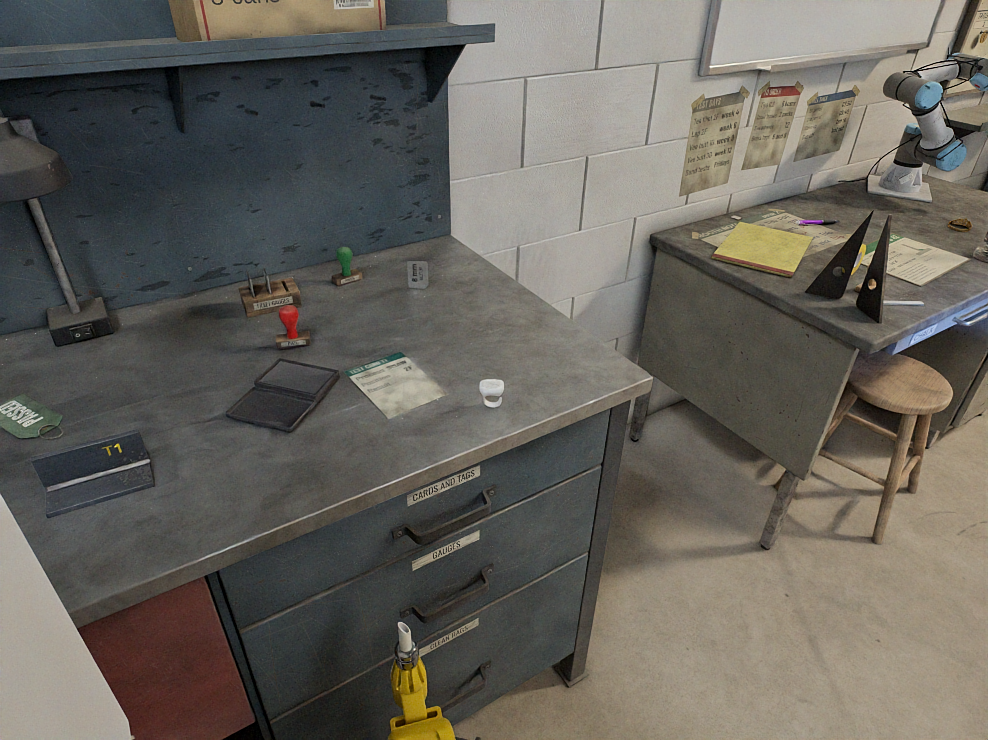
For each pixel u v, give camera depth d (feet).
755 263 5.748
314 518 2.691
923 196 7.275
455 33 3.707
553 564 4.049
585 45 4.977
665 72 5.527
